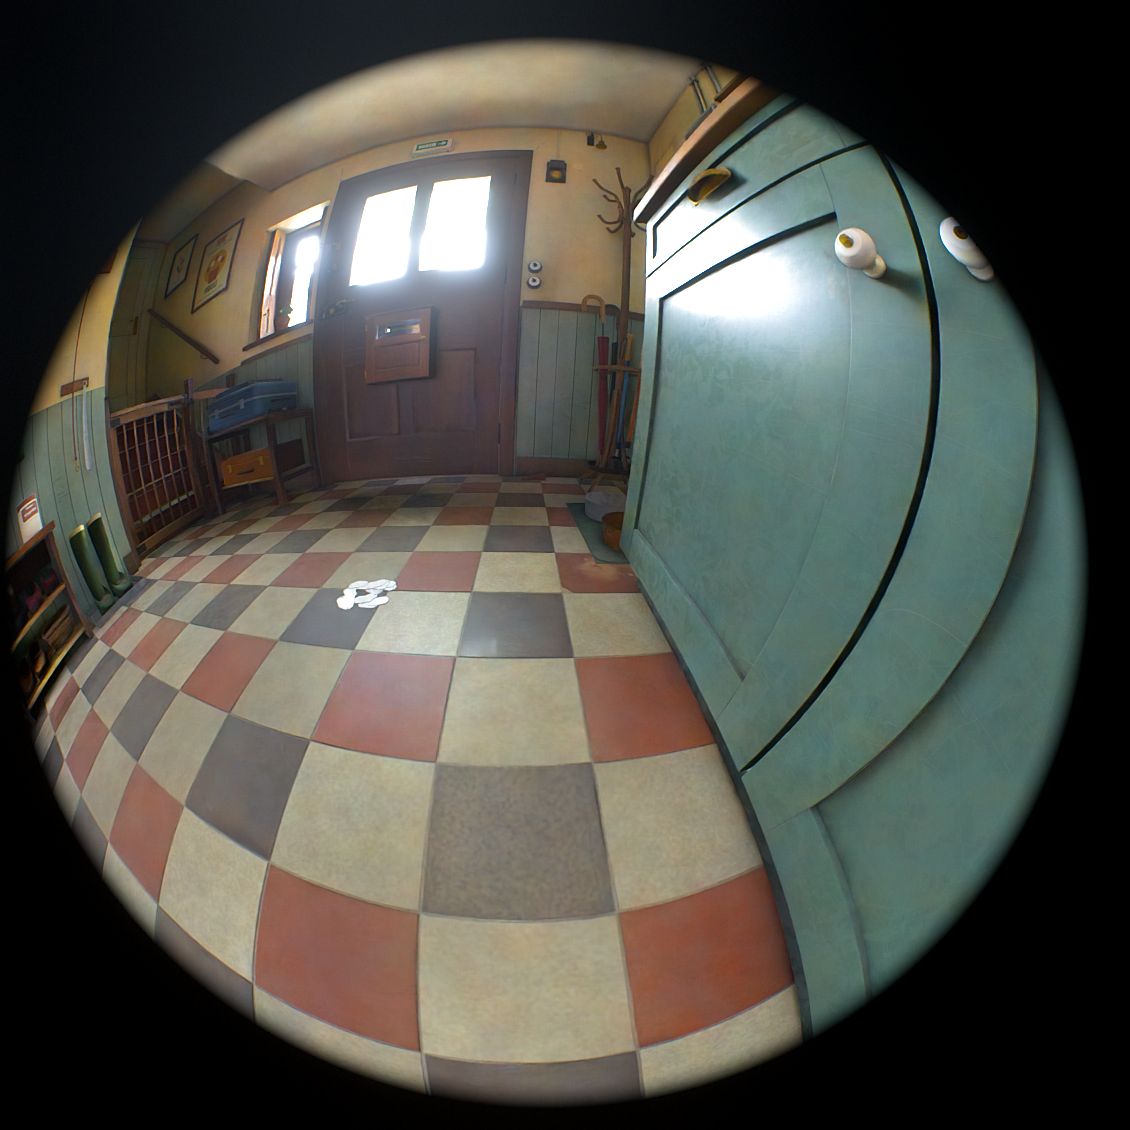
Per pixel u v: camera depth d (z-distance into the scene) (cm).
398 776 30.7
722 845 23.1
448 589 68.2
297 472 131.1
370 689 42.2
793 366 17.1
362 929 12.4
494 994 8.6
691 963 10.4
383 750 33.6
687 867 21.5
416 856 22.2
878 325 7.1
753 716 23.3
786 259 11.9
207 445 95.5
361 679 43.6
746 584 27.5
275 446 108.2
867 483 12.3
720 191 12.9
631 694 45.3
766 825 17.1
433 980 9.0
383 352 115.6
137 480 69.4
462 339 126.4
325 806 24.4
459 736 37.4
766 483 23.9
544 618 61.2
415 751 34.4
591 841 25.7
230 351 95.8
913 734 7.5
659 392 45.1
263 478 119.0
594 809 29.3
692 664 36.2
